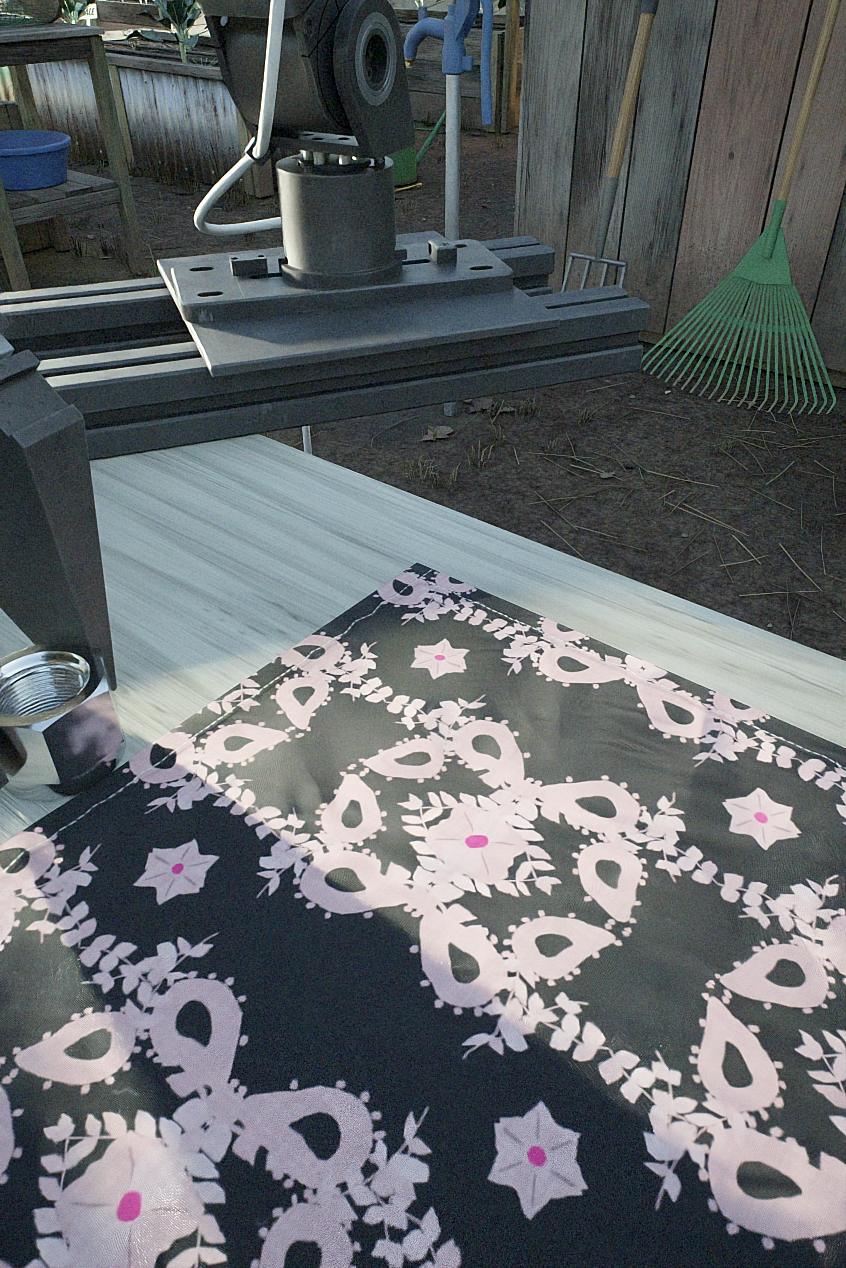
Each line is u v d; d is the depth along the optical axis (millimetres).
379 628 359
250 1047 226
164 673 340
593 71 2614
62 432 276
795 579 1872
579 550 1968
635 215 2731
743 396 2584
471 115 5782
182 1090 218
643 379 2693
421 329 491
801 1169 204
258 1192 201
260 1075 221
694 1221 196
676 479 2212
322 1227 196
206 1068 222
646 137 2608
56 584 292
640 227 2738
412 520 426
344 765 301
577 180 2790
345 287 514
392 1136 210
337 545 409
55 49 2990
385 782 295
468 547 407
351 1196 200
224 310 501
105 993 238
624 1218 197
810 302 2543
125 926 254
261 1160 206
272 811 286
